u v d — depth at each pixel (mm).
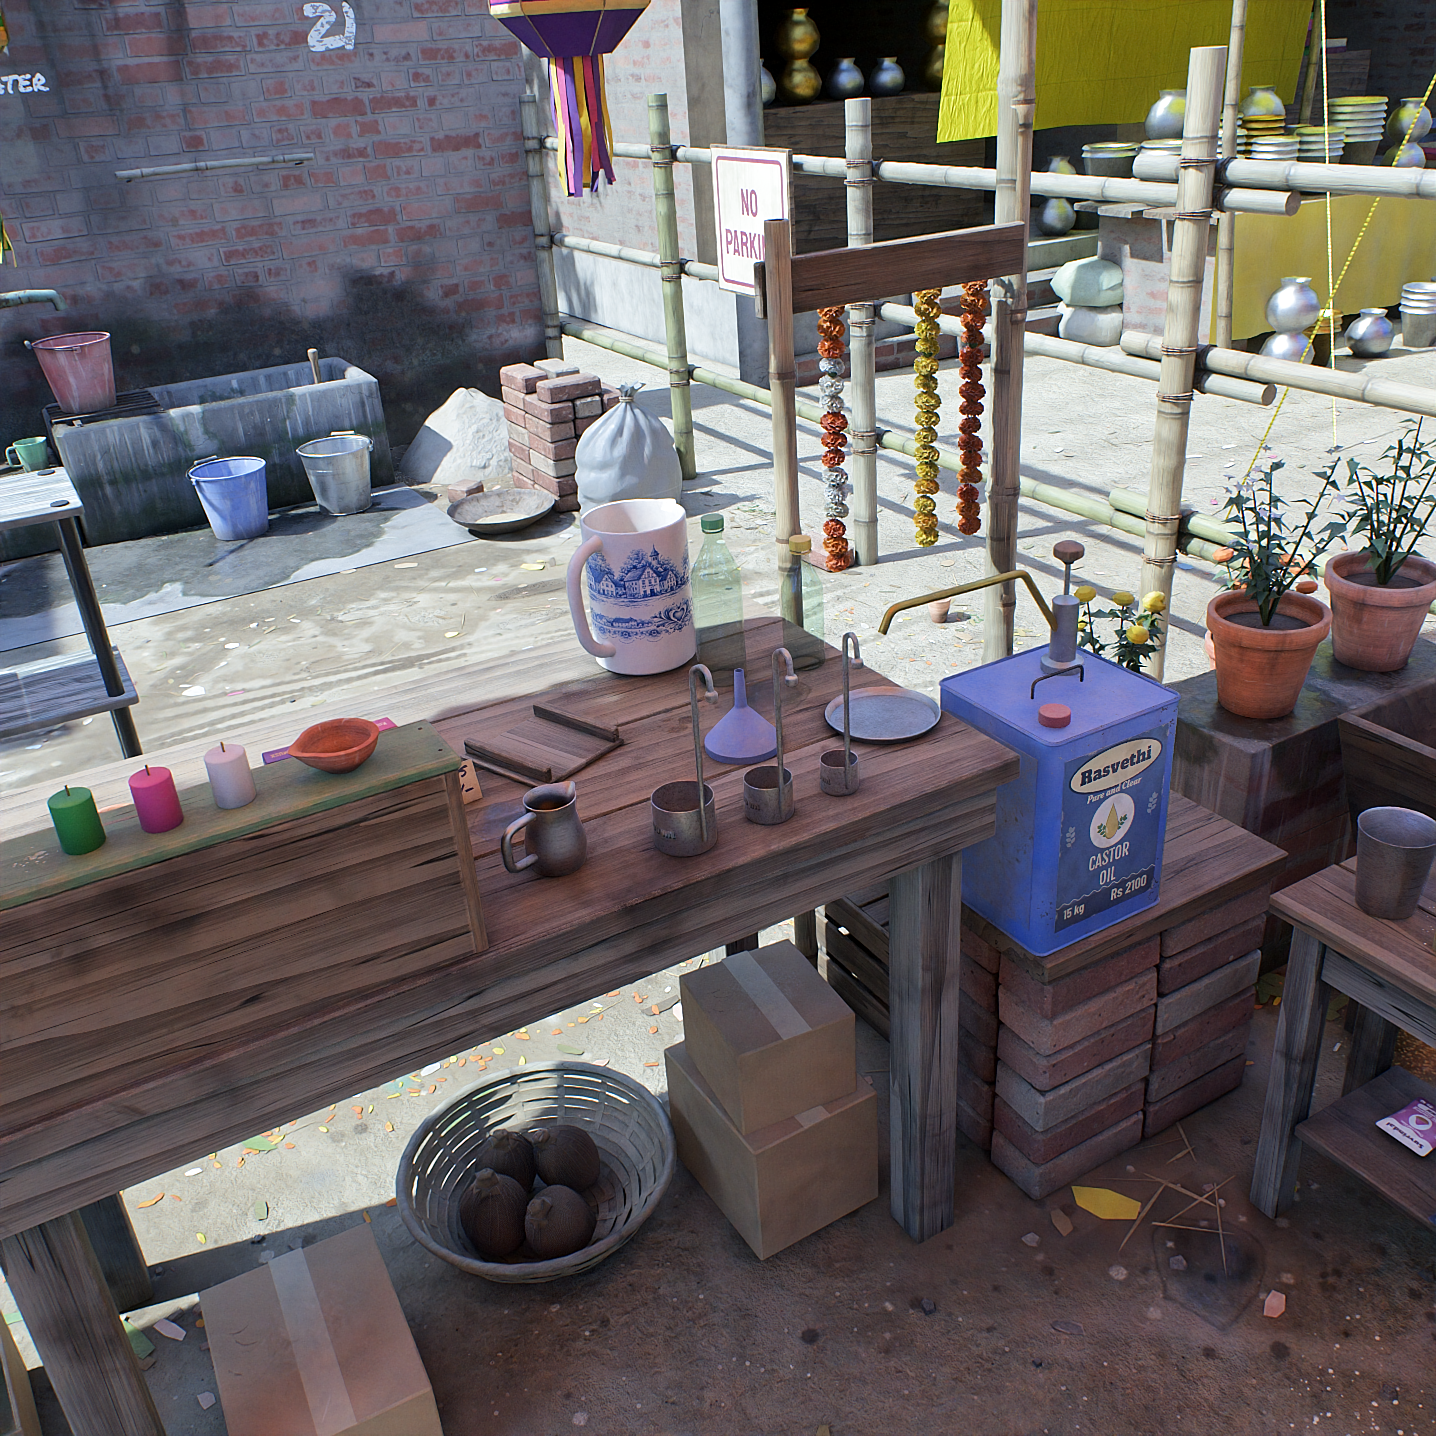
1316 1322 1852
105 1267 1947
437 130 5839
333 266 5829
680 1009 2524
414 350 6138
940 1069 1877
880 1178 2130
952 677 1894
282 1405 1612
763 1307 1928
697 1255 2017
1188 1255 1964
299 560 4902
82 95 5137
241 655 4162
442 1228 2030
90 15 5056
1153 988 2007
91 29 5075
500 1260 2028
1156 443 3234
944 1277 1955
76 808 1134
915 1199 1972
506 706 1869
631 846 1527
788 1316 1912
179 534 5259
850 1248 2012
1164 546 3325
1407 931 1717
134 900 1160
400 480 5753
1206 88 2852
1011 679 1880
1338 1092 2235
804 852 1531
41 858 1150
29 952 1129
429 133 5829
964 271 2119
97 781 1745
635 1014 2522
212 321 5665
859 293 2035
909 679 3727
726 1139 1978
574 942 1409
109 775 1758
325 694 3873
